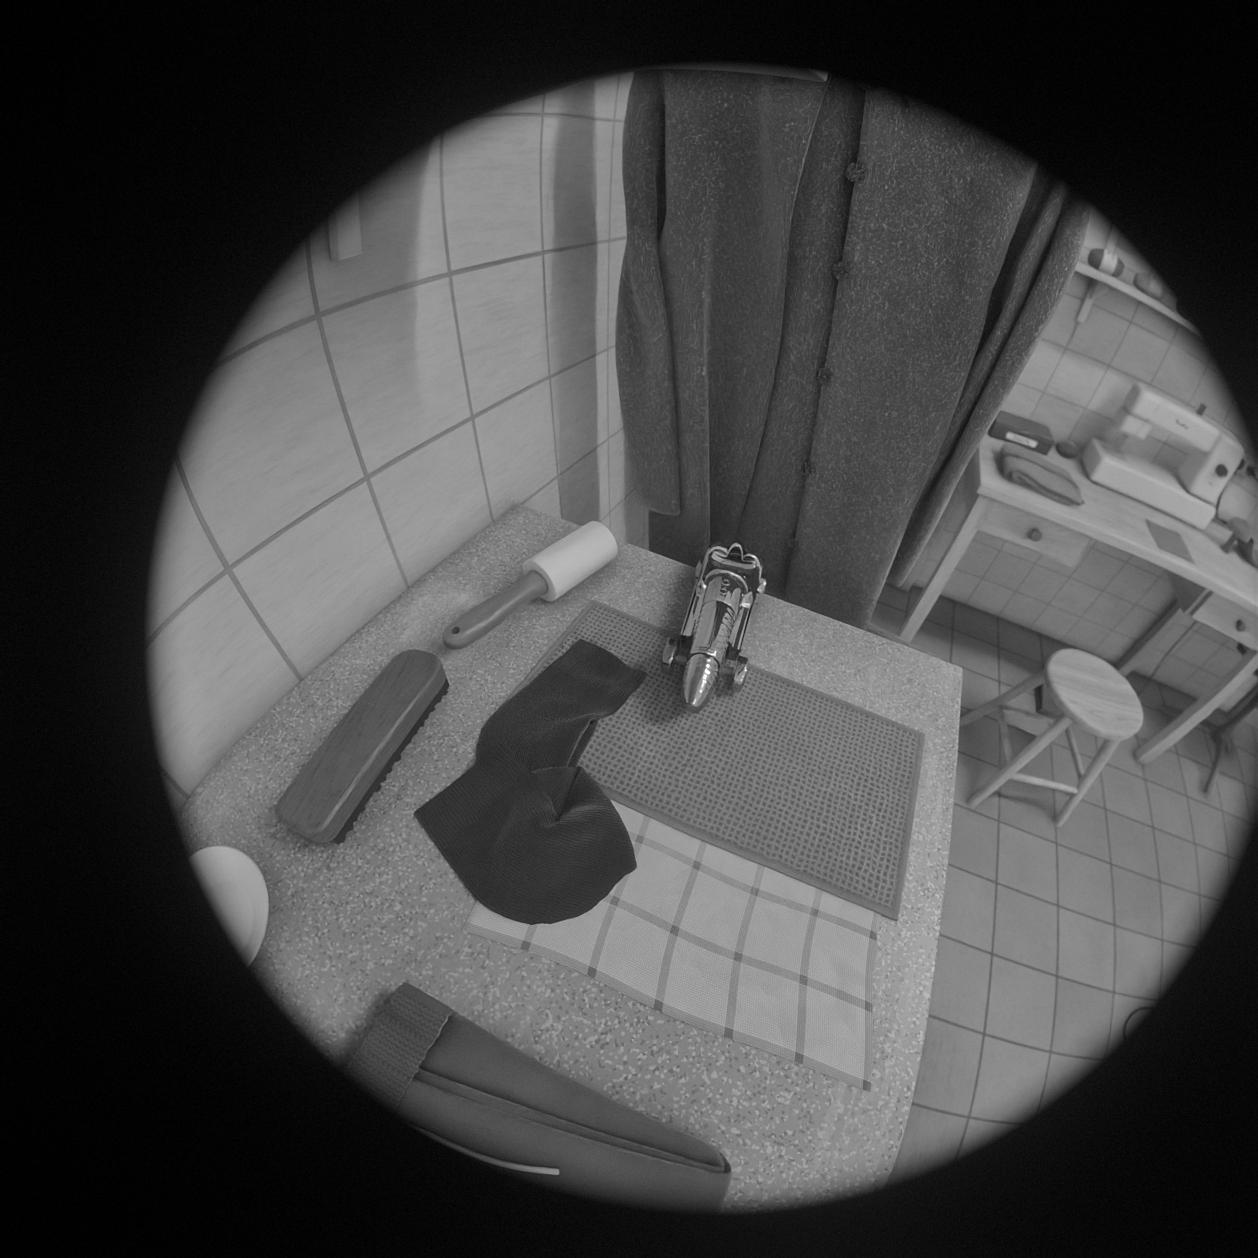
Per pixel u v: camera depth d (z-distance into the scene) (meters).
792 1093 0.290
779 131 0.410
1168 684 1.966
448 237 0.408
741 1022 0.316
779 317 0.549
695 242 0.508
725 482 0.771
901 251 0.457
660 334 0.587
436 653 0.487
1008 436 1.480
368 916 0.323
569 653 0.502
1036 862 1.365
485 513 0.624
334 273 0.324
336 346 0.358
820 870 0.393
